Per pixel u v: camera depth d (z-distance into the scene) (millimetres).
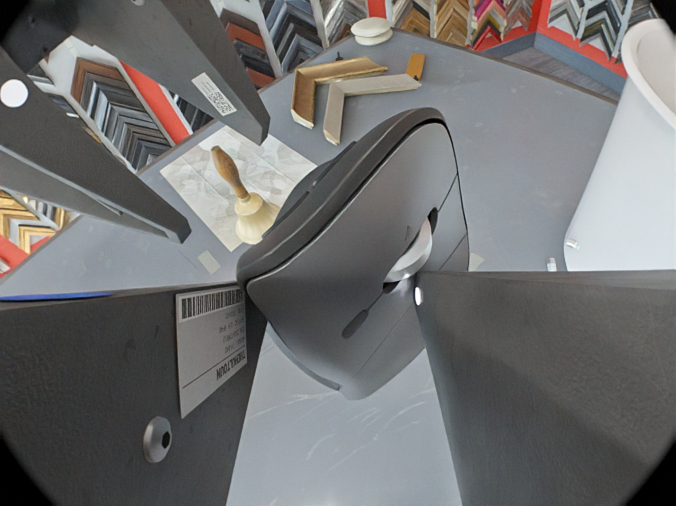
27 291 559
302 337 75
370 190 67
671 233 233
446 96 647
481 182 514
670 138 202
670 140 202
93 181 72
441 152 85
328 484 330
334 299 73
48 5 94
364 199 67
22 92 59
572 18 1780
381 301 88
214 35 90
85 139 70
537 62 2070
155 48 95
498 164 528
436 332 77
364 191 67
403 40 801
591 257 347
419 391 367
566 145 526
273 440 363
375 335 99
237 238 536
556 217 456
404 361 138
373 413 362
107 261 561
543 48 2114
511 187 499
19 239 1569
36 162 63
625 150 258
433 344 81
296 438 361
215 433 59
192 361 53
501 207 482
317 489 329
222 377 64
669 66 291
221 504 58
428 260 103
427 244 86
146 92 1419
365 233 70
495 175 517
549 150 526
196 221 575
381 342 109
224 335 67
